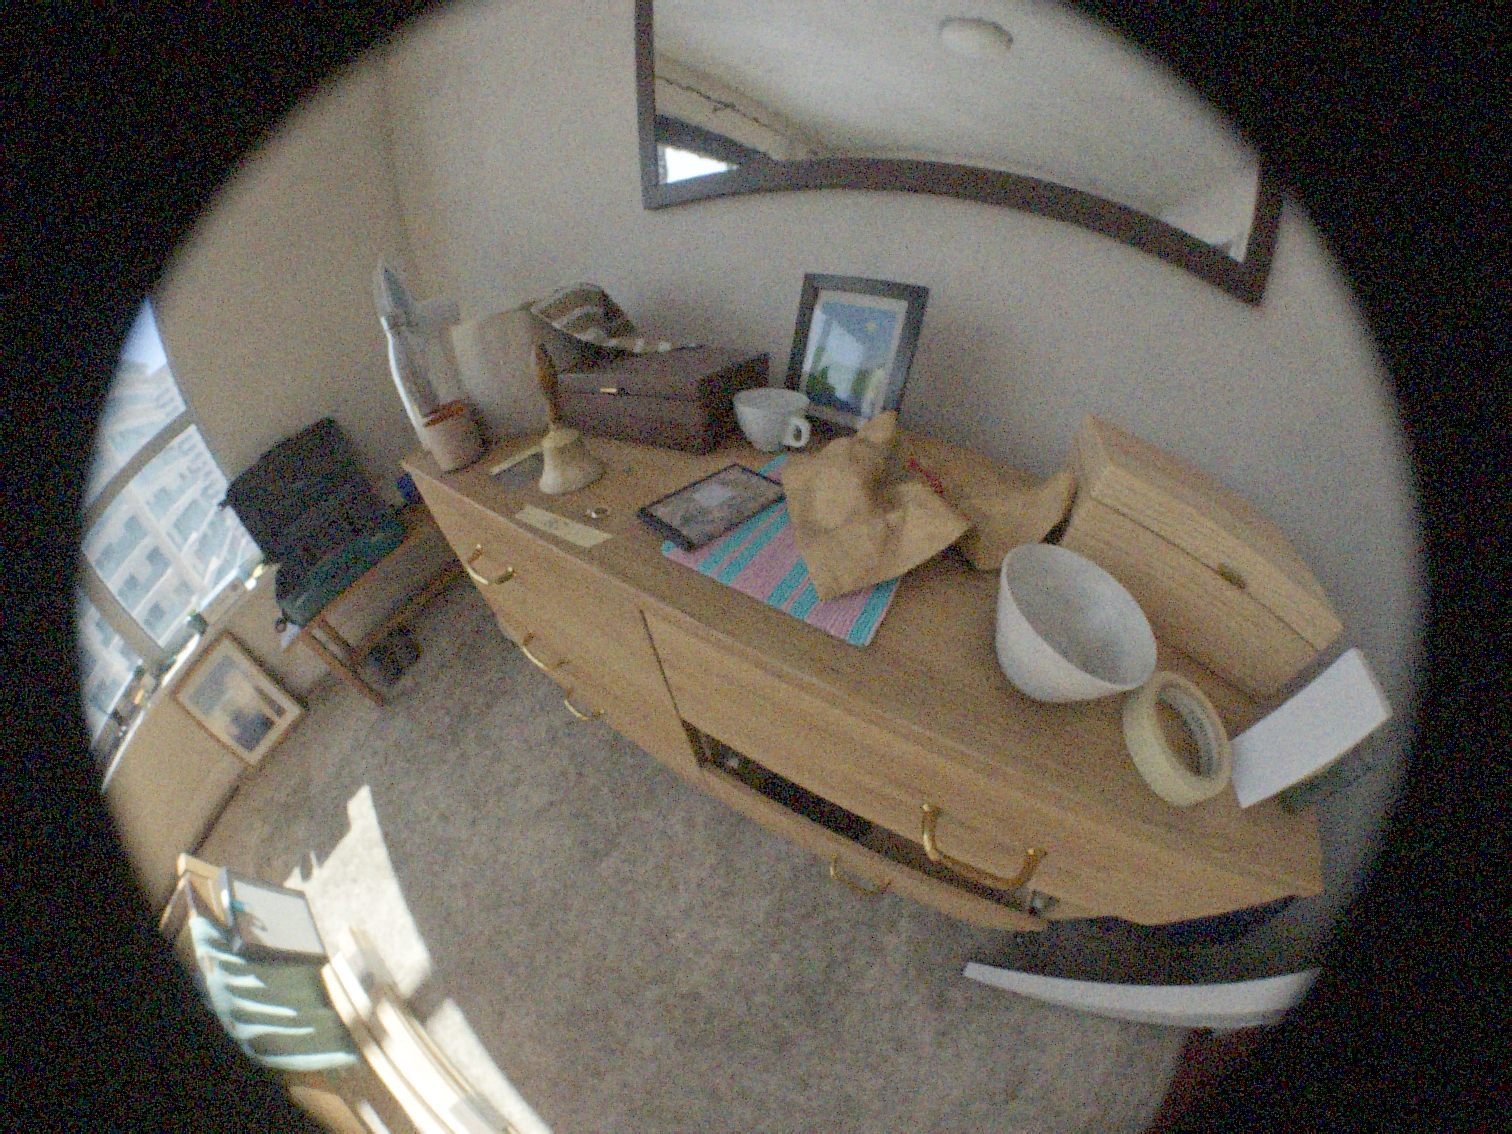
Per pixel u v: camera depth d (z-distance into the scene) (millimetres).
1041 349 358
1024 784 180
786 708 284
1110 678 177
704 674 324
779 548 304
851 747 272
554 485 377
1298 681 280
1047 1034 409
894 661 235
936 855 243
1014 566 218
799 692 257
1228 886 119
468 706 1060
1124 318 266
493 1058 390
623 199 459
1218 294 163
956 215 299
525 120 352
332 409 821
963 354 424
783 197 376
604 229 518
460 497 401
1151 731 160
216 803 539
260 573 733
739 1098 405
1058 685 169
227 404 445
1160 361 267
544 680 1148
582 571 311
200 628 520
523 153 418
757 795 592
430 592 1235
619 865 783
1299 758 86
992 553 299
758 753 395
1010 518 302
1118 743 181
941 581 286
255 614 747
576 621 442
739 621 258
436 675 1133
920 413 518
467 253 687
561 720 1053
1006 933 620
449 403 481
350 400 871
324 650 779
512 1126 265
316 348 662
